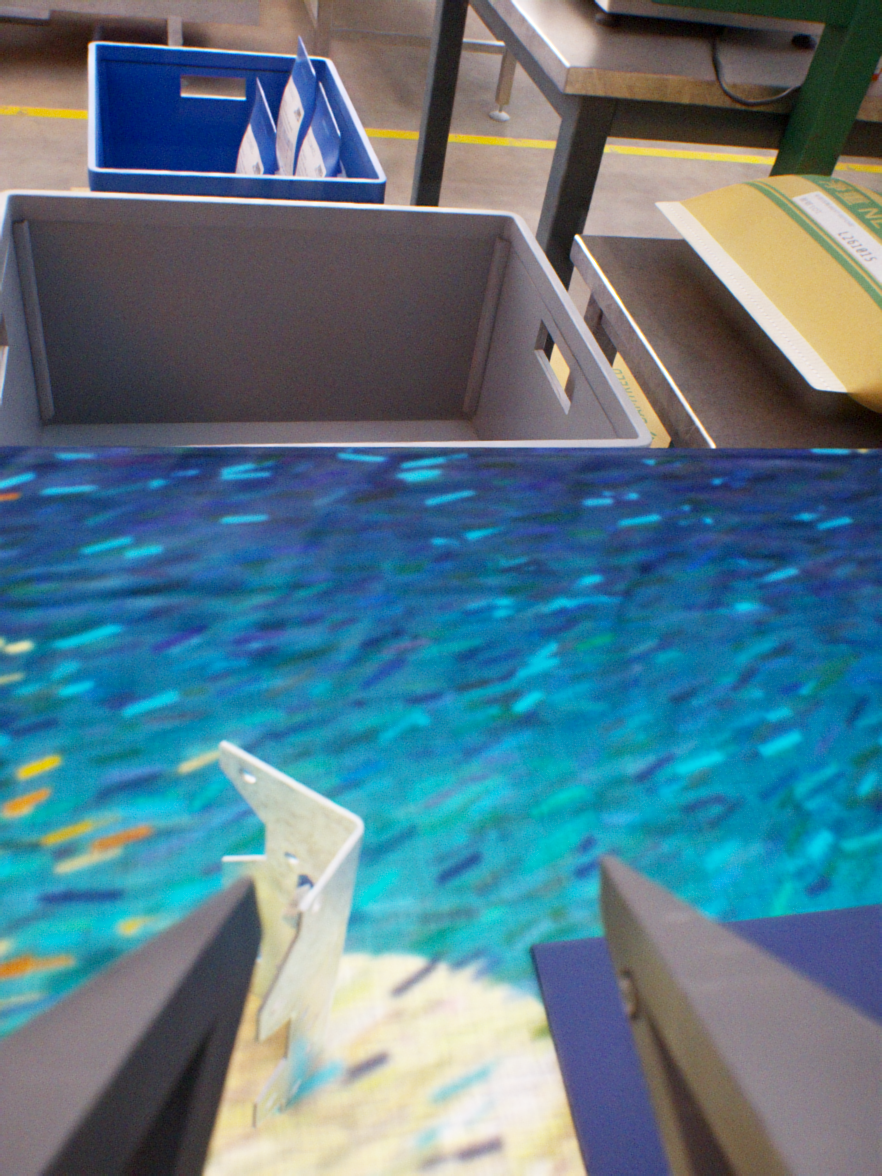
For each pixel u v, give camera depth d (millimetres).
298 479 460
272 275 970
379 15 3942
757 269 941
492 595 425
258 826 331
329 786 346
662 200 3023
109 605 389
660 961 102
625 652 413
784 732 395
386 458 481
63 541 410
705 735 387
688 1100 104
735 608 442
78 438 1023
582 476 494
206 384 1040
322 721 365
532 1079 286
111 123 1628
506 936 316
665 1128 108
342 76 3380
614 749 376
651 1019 111
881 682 423
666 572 452
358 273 988
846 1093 78
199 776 341
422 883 325
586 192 1185
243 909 125
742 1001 92
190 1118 106
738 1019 89
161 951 110
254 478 456
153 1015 97
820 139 1112
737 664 418
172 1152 103
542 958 308
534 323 938
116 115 1621
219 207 911
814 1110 76
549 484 486
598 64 1074
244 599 402
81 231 899
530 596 428
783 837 359
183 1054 104
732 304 1047
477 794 353
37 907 300
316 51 3031
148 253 927
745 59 1177
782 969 97
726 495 501
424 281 1010
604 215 2878
